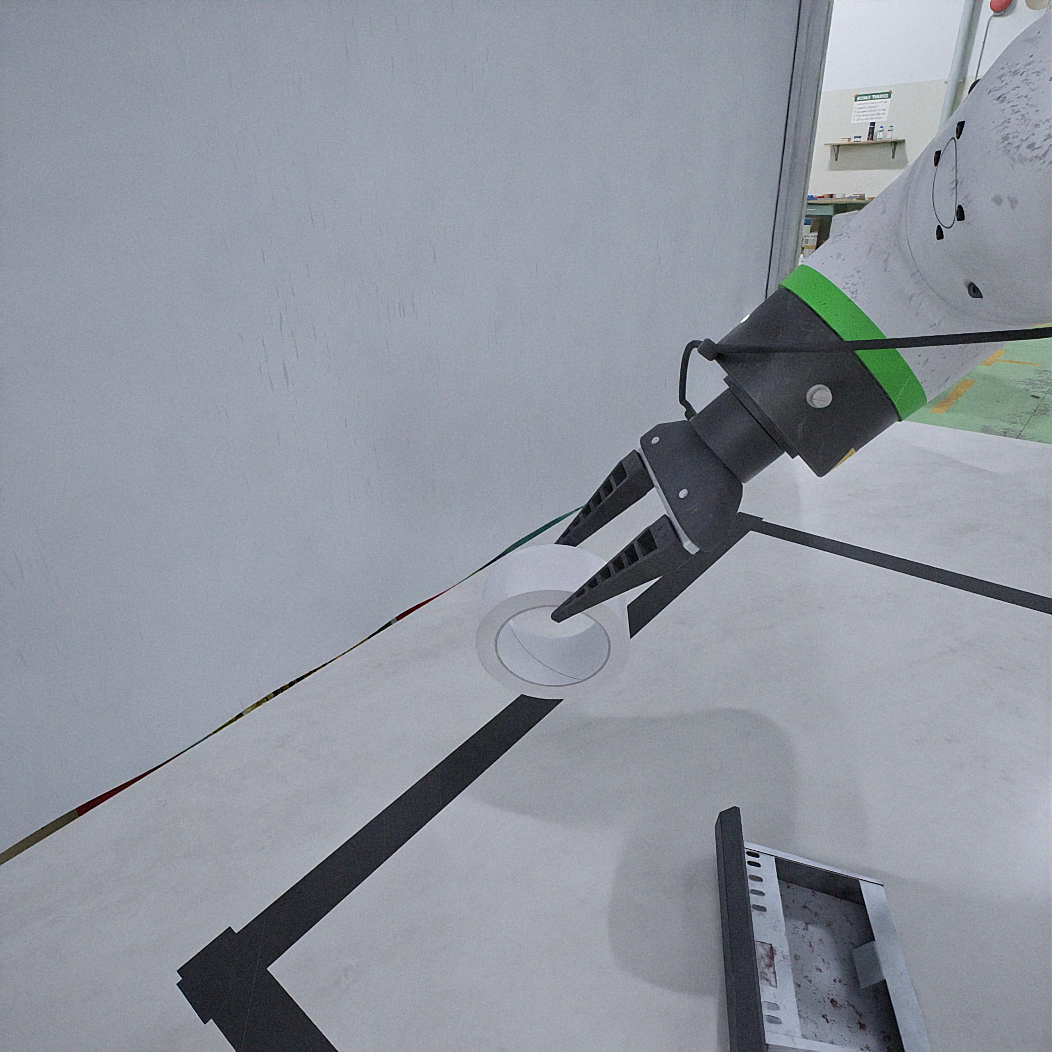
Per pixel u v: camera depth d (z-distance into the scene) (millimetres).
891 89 8064
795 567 836
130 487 510
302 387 598
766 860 445
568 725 613
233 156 504
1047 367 4340
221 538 583
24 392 443
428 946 441
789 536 905
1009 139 207
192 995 420
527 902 465
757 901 420
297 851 508
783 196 1237
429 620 767
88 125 434
